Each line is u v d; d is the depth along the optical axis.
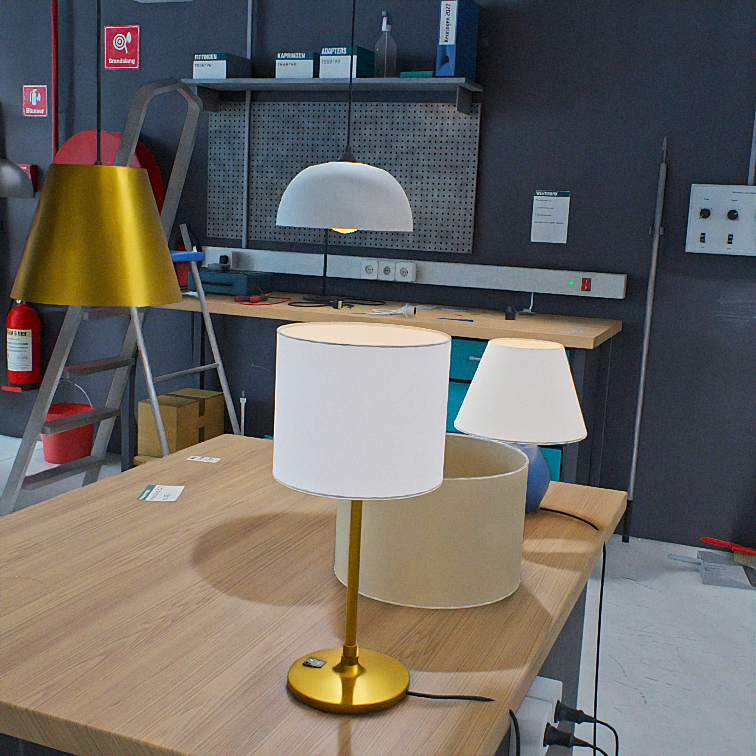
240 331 4.670
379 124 4.247
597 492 2.111
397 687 1.175
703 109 3.778
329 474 1.065
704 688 2.793
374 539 1.462
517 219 4.104
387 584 1.460
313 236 4.435
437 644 1.331
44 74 4.886
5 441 5.177
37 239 1.225
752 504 3.909
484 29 4.048
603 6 3.863
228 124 4.517
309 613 1.412
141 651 1.269
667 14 3.780
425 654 1.299
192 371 3.654
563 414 1.844
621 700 2.700
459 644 1.334
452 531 1.432
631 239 3.943
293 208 1.924
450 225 4.190
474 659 1.292
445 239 4.207
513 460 1.627
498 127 4.081
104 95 4.773
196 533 1.729
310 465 1.073
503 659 1.296
